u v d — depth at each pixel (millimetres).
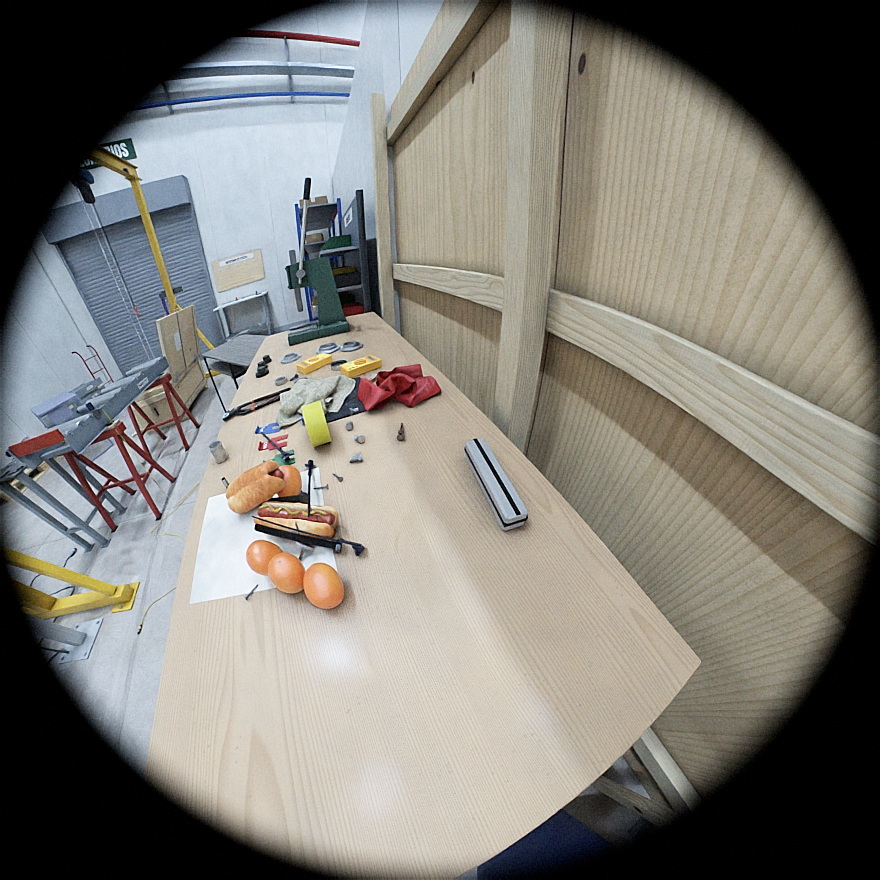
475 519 443
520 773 155
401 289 1506
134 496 1445
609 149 259
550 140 287
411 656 271
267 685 217
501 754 172
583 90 232
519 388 605
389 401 736
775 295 164
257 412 721
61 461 1738
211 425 2255
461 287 802
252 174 2788
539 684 232
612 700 199
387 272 1415
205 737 153
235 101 1970
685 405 295
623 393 446
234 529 404
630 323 346
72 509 1238
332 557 383
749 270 180
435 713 213
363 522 438
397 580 359
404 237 1229
